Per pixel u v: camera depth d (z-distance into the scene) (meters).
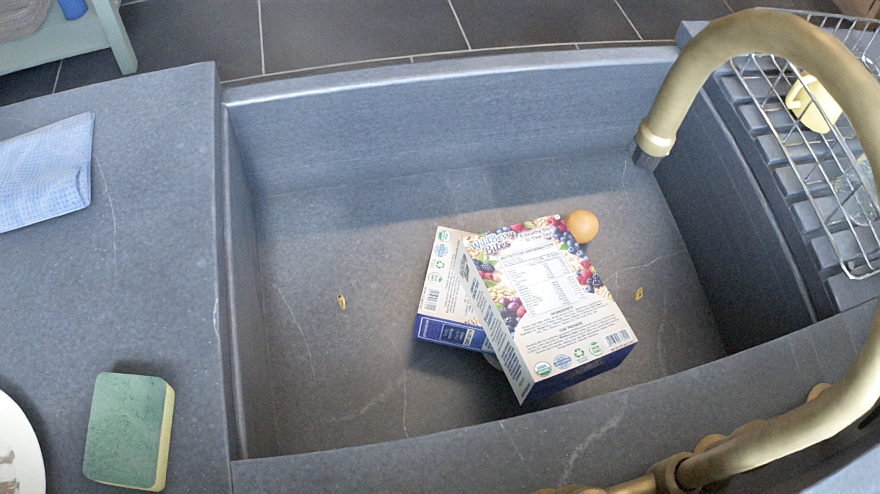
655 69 0.755
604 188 0.875
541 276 0.656
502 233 0.699
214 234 0.571
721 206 0.704
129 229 0.578
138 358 0.505
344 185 0.897
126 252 0.564
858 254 0.514
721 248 0.715
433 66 0.738
